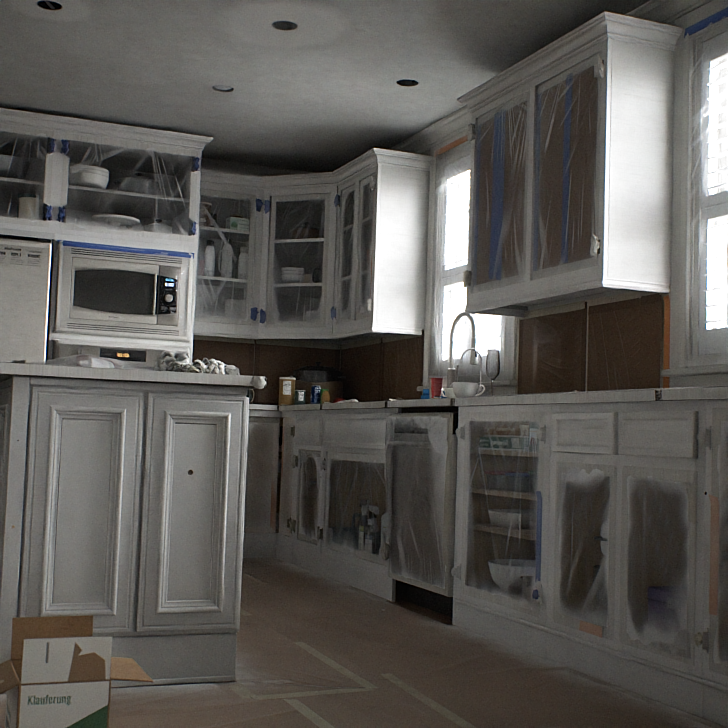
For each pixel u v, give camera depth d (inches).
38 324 234.51
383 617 177.58
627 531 132.93
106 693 76.09
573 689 130.24
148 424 125.75
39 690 74.41
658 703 124.64
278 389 285.38
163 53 202.09
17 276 233.36
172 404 126.93
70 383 122.91
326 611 181.62
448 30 185.79
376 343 270.13
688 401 124.06
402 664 141.18
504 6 174.72
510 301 184.56
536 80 181.39
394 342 259.99
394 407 196.80
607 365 179.59
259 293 271.51
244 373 282.08
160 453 126.11
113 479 124.11
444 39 190.03
